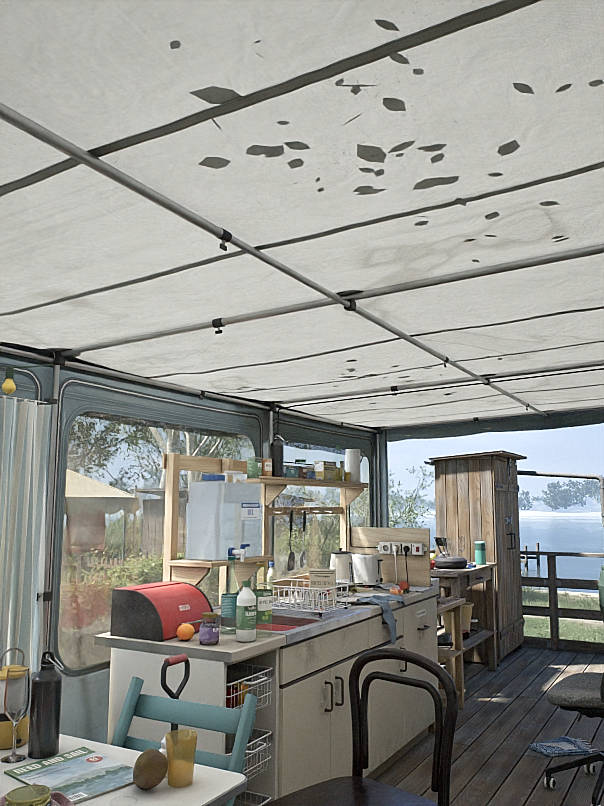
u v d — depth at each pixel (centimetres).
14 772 166.5
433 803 213.3
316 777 289.0
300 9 89.5
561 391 382.1
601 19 92.9
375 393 382.7
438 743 216.8
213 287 196.3
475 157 125.6
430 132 117.5
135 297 199.4
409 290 210.2
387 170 129.7
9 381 243.6
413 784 345.5
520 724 439.9
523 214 154.8
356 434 507.7
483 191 140.3
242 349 266.1
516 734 420.8
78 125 114.1
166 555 308.9
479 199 143.9
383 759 346.9
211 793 155.9
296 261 178.9
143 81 102.6
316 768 289.4
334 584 340.5
